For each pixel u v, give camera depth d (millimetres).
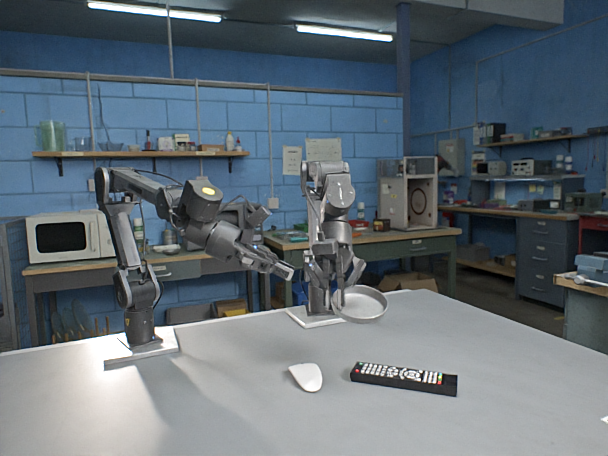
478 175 4741
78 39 4758
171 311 2773
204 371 882
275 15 4277
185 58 5202
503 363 882
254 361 924
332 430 665
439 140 5704
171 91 2759
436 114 5728
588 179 3821
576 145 3906
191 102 2812
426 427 666
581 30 3795
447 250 2898
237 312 2793
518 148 4512
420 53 5758
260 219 802
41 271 2091
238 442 641
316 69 5857
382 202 3117
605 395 746
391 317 1185
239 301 2911
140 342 995
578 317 1253
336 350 970
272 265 796
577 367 855
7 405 767
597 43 3671
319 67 5871
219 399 768
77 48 4762
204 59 5287
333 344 1005
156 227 2795
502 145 4673
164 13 3966
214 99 2867
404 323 1135
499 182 4781
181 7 4003
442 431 654
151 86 2711
